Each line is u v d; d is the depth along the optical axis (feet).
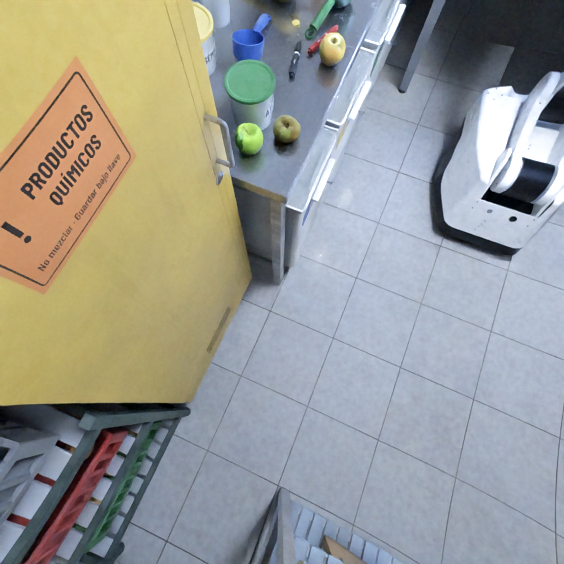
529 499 5.462
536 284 6.382
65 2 1.366
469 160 5.866
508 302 6.285
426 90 7.581
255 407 5.751
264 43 4.066
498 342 6.085
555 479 5.543
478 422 5.725
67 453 2.863
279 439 5.621
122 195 1.991
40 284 1.698
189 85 2.201
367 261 6.486
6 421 2.843
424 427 5.692
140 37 1.710
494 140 5.754
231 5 4.209
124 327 2.587
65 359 2.103
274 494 5.416
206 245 3.450
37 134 1.407
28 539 2.726
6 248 1.470
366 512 5.361
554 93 5.458
